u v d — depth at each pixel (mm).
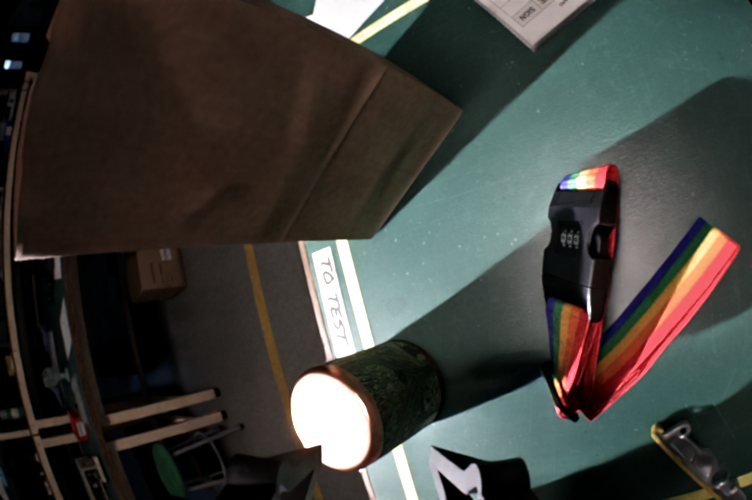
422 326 324
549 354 265
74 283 1403
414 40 312
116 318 2925
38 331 3523
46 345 2017
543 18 239
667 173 209
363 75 207
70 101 103
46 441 1393
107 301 3083
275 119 189
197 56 136
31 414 1373
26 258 126
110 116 123
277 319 1569
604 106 231
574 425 253
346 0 351
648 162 217
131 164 144
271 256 1569
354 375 257
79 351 1299
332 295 377
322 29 244
